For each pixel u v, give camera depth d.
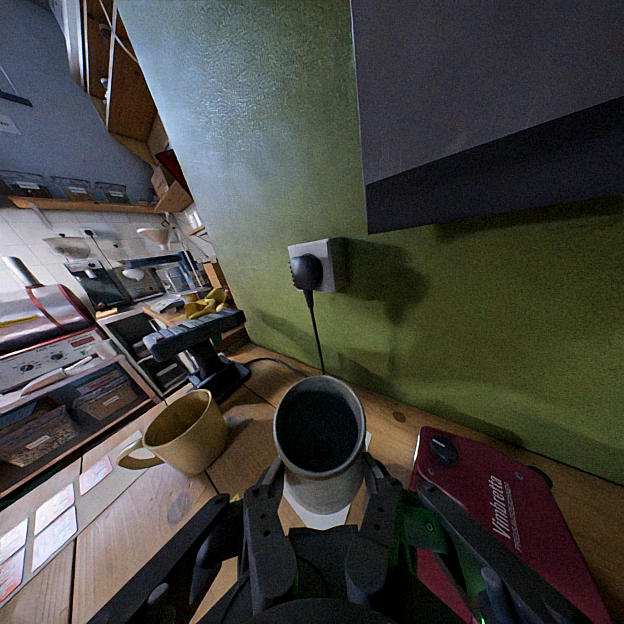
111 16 0.702
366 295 0.214
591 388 0.132
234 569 0.140
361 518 0.155
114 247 1.379
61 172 1.138
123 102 1.017
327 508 0.109
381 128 0.106
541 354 0.141
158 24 0.212
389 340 0.223
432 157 0.101
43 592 0.142
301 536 0.060
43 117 1.061
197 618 0.122
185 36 0.198
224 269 0.403
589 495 0.144
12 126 0.979
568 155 0.078
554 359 0.138
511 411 0.174
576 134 0.073
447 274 0.155
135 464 0.194
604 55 0.061
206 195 0.315
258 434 0.245
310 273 0.173
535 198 0.090
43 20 1.021
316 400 0.188
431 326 0.184
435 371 0.205
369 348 0.250
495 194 0.097
